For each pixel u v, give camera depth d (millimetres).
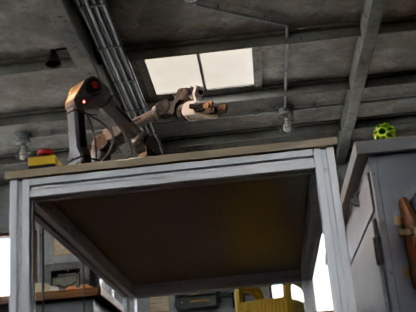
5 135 5794
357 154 2465
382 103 5785
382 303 2409
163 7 4280
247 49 4822
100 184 1825
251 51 4851
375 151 2462
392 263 2365
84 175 1837
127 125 2527
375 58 5073
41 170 1840
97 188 1823
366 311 2801
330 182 1779
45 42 4540
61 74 4937
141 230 2368
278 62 5018
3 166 6402
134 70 4965
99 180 1840
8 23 4310
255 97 5360
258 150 1808
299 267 3076
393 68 5236
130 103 5132
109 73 4709
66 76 4969
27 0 4109
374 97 5668
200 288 3116
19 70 4725
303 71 5171
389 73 5287
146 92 5285
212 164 1817
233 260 2863
